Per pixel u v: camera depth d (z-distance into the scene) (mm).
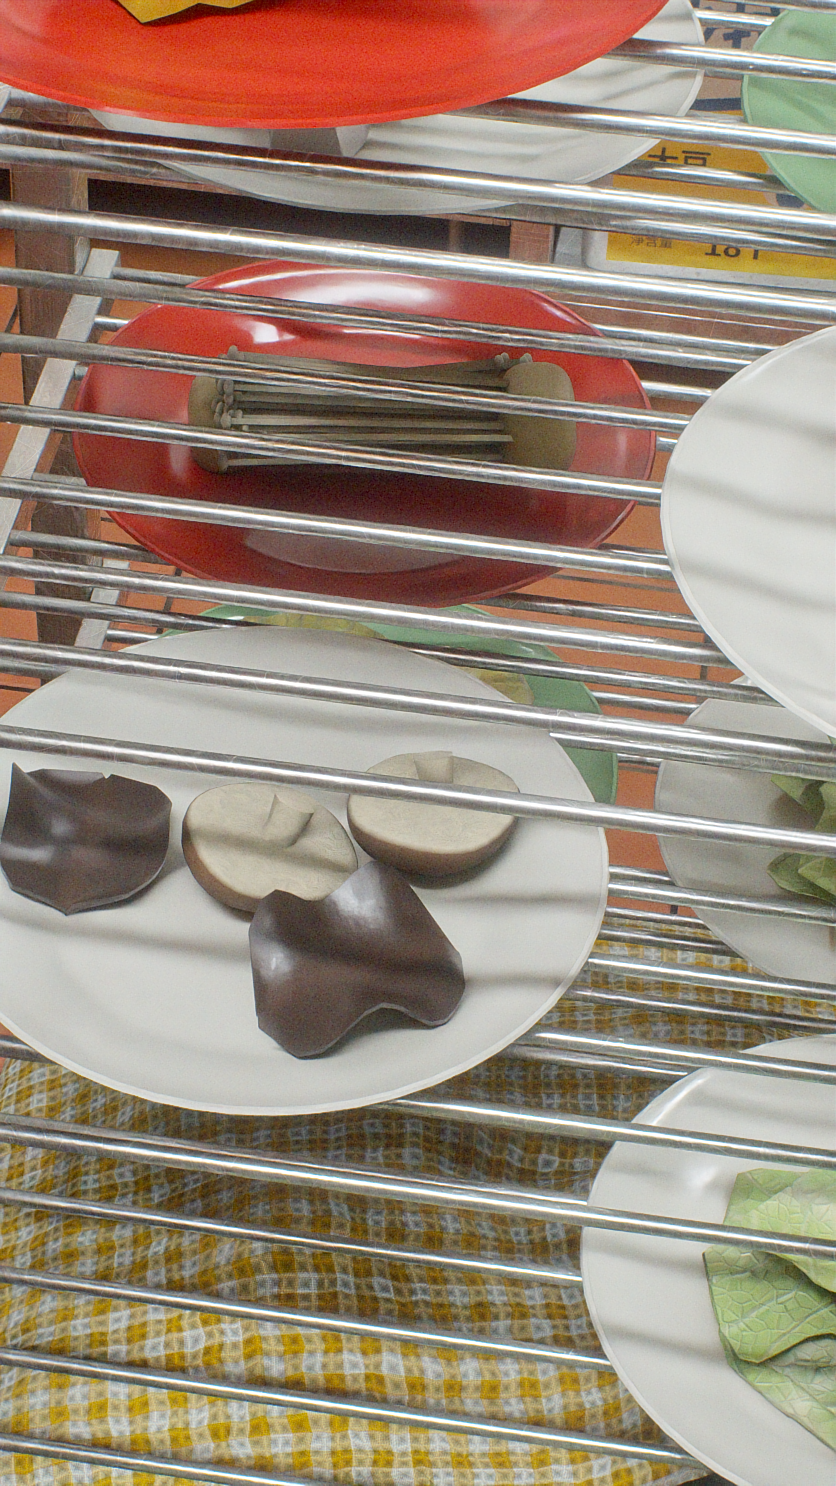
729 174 1000
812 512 863
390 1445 1179
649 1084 1291
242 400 1068
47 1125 1116
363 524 864
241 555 1083
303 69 720
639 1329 1039
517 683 1249
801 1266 1040
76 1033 912
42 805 971
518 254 2420
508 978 938
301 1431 1180
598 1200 1074
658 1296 1056
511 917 963
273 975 930
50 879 964
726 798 1235
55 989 931
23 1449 1018
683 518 839
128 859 970
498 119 730
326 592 1058
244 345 1175
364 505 1112
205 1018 933
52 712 1009
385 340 1184
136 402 1138
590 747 1040
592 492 884
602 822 786
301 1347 1191
